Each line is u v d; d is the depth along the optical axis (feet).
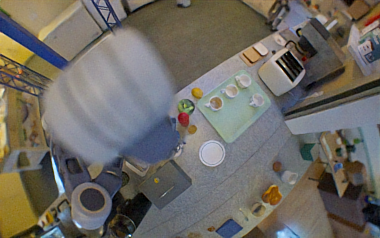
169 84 0.293
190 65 5.893
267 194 2.110
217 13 6.754
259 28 6.706
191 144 2.371
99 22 5.279
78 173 0.694
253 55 2.656
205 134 2.413
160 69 0.260
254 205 2.077
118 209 1.269
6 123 2.077
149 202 1.966
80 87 0.182
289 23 5.673
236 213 2.149
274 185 2.151
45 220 1.551
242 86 2.462
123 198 2.026
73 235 1.451
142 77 0.240
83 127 0.193
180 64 5.884
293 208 4.802
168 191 1.834
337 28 1.397
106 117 0.223
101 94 0.203
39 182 4.210
